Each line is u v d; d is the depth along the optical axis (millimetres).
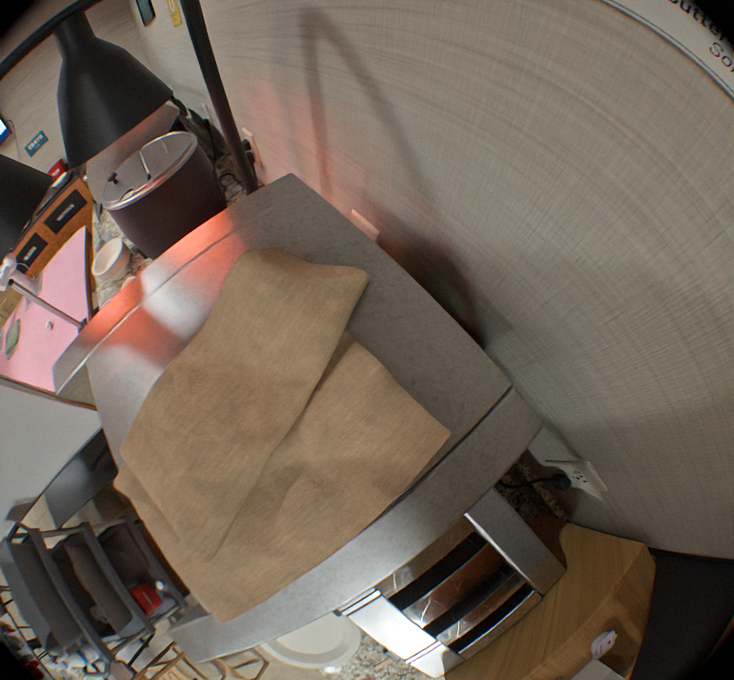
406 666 337
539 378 295
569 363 237
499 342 327
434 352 205
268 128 442
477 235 248
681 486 134
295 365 184
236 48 289
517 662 158
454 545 288
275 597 138
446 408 191
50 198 934
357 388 178
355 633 327
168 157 476
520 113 128
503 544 285
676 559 128
